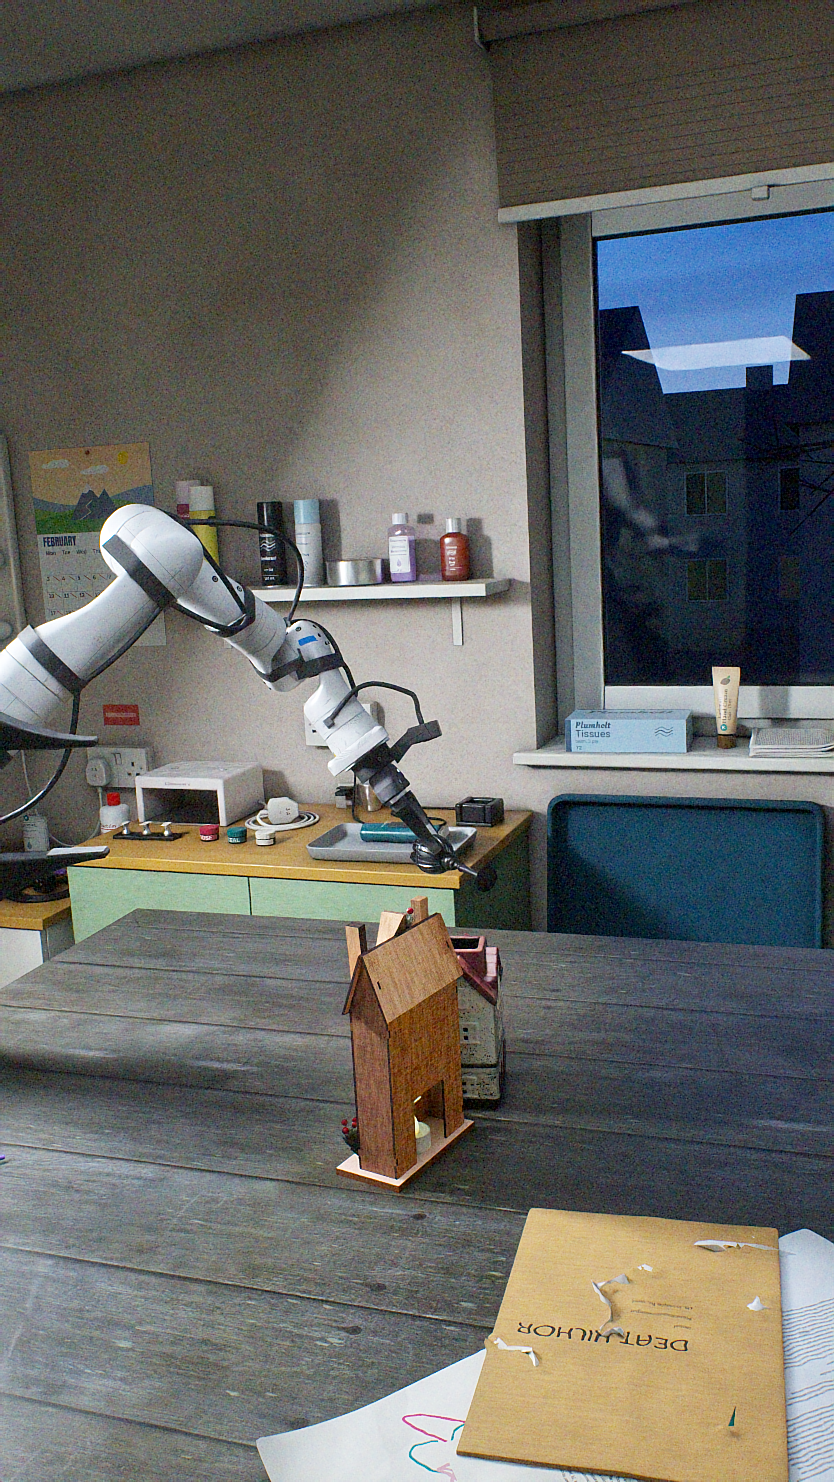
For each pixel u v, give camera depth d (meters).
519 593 2.374
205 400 2.529
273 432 2.490
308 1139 1.258
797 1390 0.871
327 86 2.327
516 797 2.450
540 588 2.429
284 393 2.467
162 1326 0.978
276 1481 0.806
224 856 2.229
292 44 2.335
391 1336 0.952
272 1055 1.459
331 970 1.720
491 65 2.217
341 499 2.465
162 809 2.565
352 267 2.373
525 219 2.226
